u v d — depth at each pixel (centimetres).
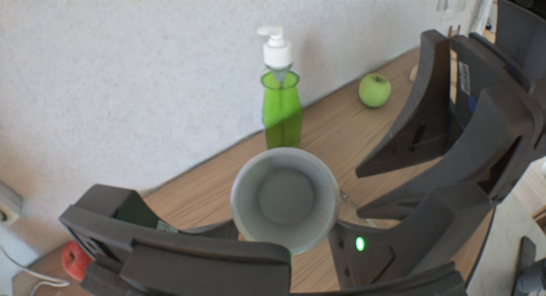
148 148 28.7
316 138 38.2
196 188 32.7
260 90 35.9
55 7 9.6
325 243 25.0
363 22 40.1
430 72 8.1
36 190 17.0
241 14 24.6
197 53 24.7
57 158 18.3
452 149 6.3
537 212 55.1
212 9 21.8
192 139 33.4
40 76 12.2
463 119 7.8
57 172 19.1
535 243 12.0
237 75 31.0
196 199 31.3
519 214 18.5
